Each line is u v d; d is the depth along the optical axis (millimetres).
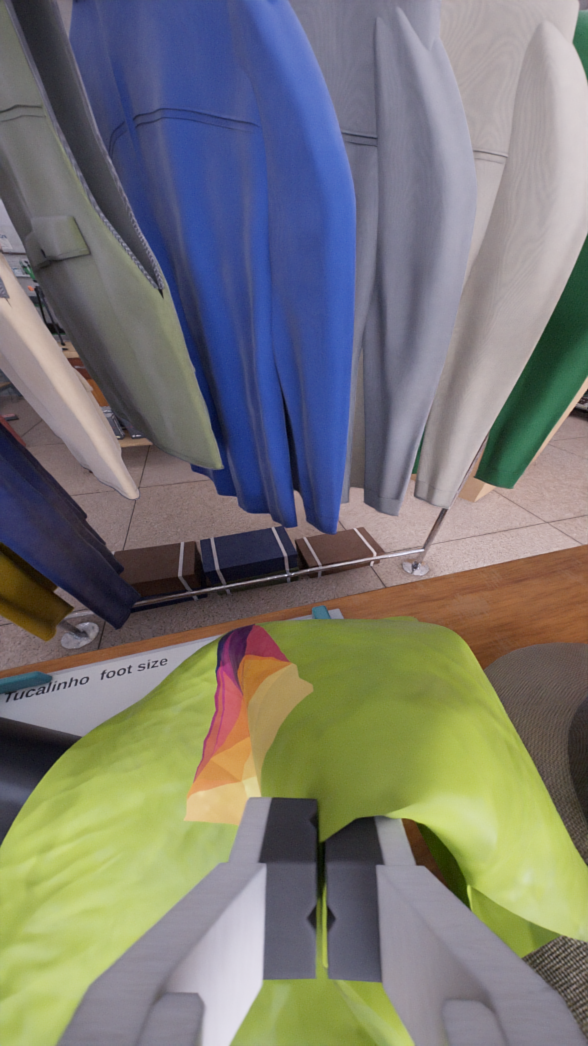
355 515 1610
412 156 240
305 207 231
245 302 337
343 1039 120
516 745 101
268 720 108
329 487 447
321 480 441
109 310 321
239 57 205
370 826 58
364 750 72
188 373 320
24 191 297
